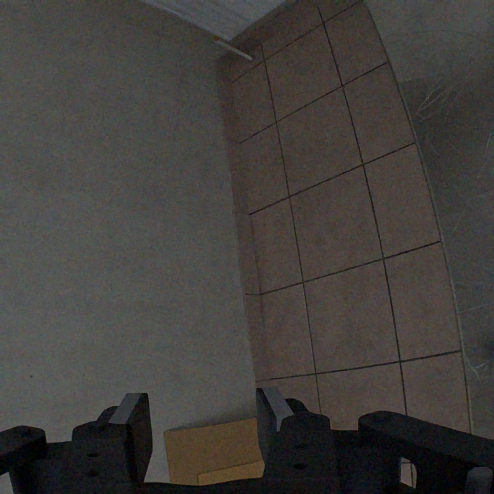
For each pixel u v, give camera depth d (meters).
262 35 1.679
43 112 1.201
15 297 1.023
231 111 1.787
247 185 1.715
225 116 1.752
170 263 1.389
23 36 1.199
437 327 1.136
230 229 1.612
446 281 1.132
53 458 0.095
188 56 1.714
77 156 1.251
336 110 1.445
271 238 1.603
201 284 1.452
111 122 1.368
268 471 0.069
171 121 1.552
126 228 1.310
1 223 1.042
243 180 1.719
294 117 1.576
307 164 1.516
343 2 1.447
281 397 0.135
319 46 1.516
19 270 1.048
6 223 1.052
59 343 1.073
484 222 0.256
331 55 1.475
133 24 1.534
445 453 0.077
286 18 1.588
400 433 0.092
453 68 0.274
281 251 1.564
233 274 1.563
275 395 0.138
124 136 1.391
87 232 1.215
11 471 0.092
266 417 0.124
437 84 0.284
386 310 1.256
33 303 1.053
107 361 1.153
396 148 1.276
